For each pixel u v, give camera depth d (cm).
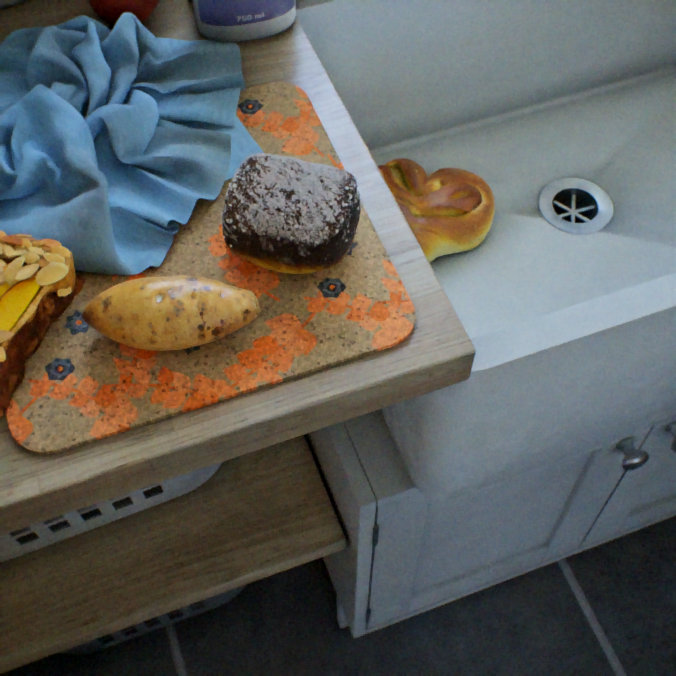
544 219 103.8
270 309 64.9
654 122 112.0
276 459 108.6
